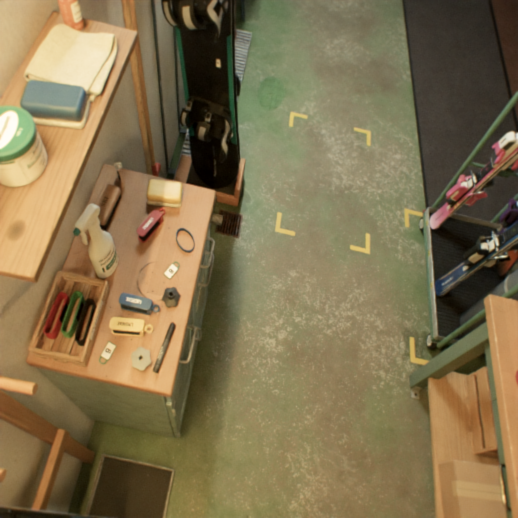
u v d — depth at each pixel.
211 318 2.132
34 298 1.108
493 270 2.317
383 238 2.496
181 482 1.788
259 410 1.962
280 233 2.416
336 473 1.884
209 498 1.775
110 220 1.332
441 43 3.445
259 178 2.575
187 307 1.237
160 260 1.294
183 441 1.860
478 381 1.843
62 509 1.616
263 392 2.001
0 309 0.956
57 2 0.979
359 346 2.170
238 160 2.266
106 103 0.859
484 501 1.607
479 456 1.810
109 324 1.146
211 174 2.376
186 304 1.241
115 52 0.903
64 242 1.235
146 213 1.363
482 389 1.806
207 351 2.054
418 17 3.569
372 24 3.444
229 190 2.424
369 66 3.197
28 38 0.889
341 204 2.569
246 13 3.289
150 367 1.146
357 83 3.091
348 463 1.909
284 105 2.887
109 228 1.320
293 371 2.066
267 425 1.937
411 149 2.859
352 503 1.838
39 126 0.809
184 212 1.383
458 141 2.950
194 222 1.371
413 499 1.878
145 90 1.637
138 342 1.173
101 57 0.882
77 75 0.852
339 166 2.705
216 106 1.962
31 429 1.124
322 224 2.483
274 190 2.549
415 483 1.909
